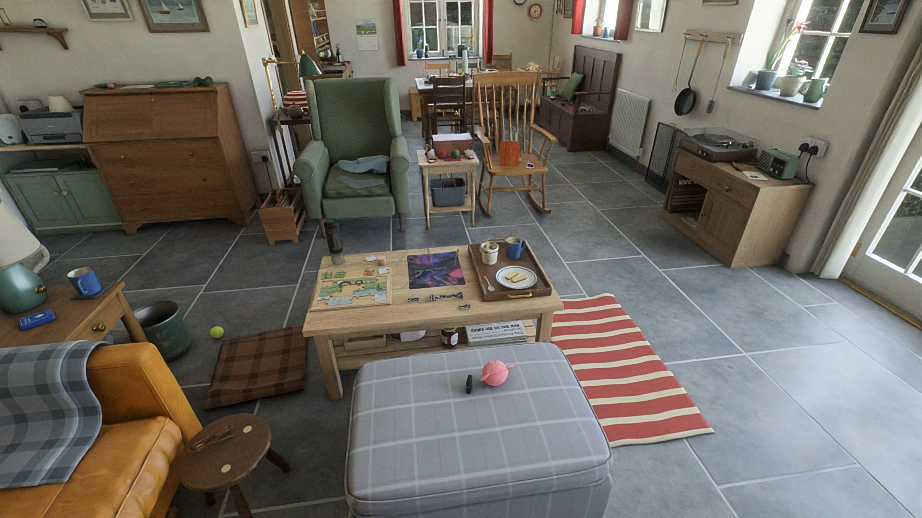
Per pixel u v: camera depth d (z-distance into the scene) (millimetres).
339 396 1932
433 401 1385
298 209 3301
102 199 3314
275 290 2703
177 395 1465
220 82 3327
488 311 1773
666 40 3917
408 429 1295
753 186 2593
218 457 1337
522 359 1547
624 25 4501
